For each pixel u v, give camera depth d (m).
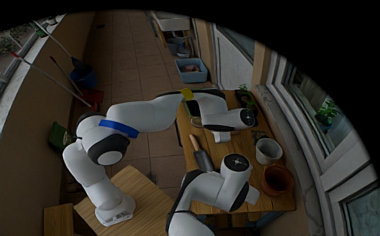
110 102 2.123
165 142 1.861
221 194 0.556
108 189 0.872
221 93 0.561
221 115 0.595
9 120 1.309
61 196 2.005
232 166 0.515
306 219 0.729
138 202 1.227
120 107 0.516
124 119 0.527
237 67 1.065
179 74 1.951
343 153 0.427
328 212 0.588
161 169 1.832
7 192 1.357
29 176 1.578
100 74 2.280
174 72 1.973
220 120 0.605
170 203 1.175
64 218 1.646
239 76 1.123
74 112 2.240
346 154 0.399
